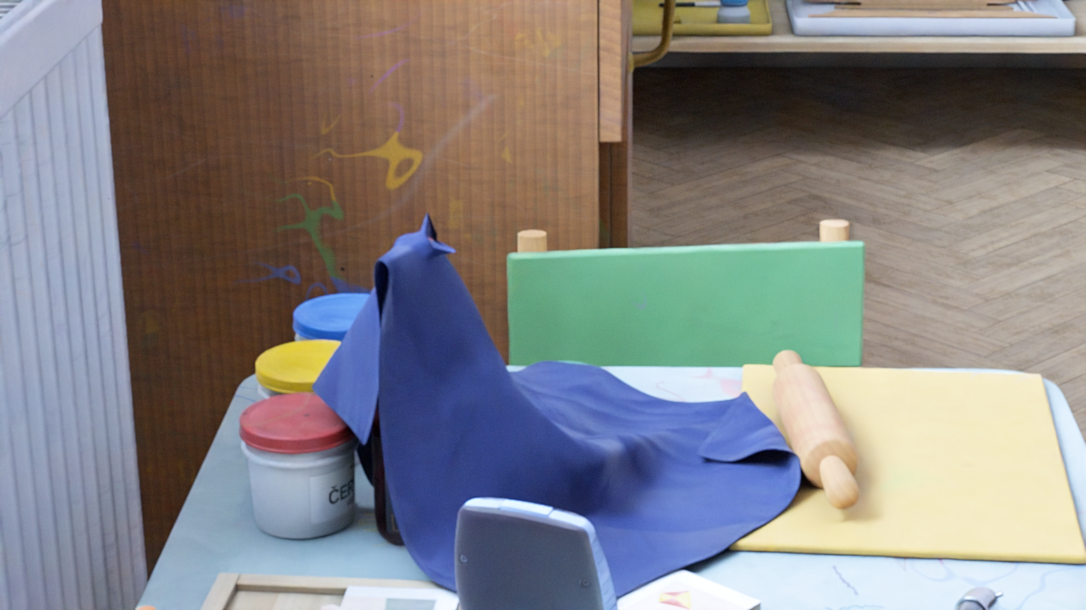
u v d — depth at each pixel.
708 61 4.129
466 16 1.666
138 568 1.522
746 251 1.629
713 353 1.650
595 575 0.920
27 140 1.242
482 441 1.217
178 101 1.700
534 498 1.240
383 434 1.179
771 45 3.475
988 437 1.358
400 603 1.154
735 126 3.741
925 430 1.370
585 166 1.704
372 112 1.696
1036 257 3.087
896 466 1.319
